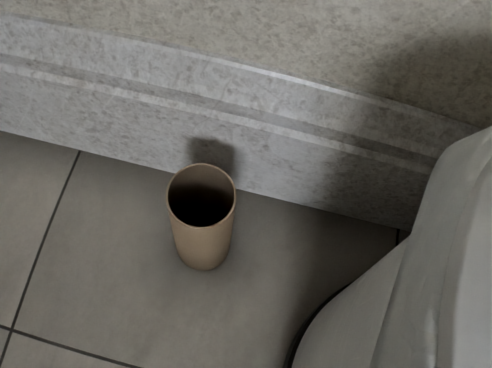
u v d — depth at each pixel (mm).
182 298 345
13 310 314
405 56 242
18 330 309
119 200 368
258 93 279
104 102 304
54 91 300
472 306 94
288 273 370
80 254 343
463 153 149
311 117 288
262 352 340
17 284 322
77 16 252
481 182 115
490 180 112
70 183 365
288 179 360
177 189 298
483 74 240
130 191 373
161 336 330
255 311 352
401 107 276
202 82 278
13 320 311
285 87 274
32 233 341
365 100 275
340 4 218
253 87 276
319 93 274
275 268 370
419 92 266
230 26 245
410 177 323
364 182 342
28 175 360
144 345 325
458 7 204
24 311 315
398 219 389
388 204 367
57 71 281
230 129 310
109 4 240
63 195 359
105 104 306
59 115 330
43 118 338
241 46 259
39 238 341
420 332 109
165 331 333
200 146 338
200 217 369
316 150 314
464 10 204
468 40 221
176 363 325
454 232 115
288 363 317
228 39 255
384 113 279
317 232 390
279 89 275
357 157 313
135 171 381
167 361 324
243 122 301
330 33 237
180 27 251
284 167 344
